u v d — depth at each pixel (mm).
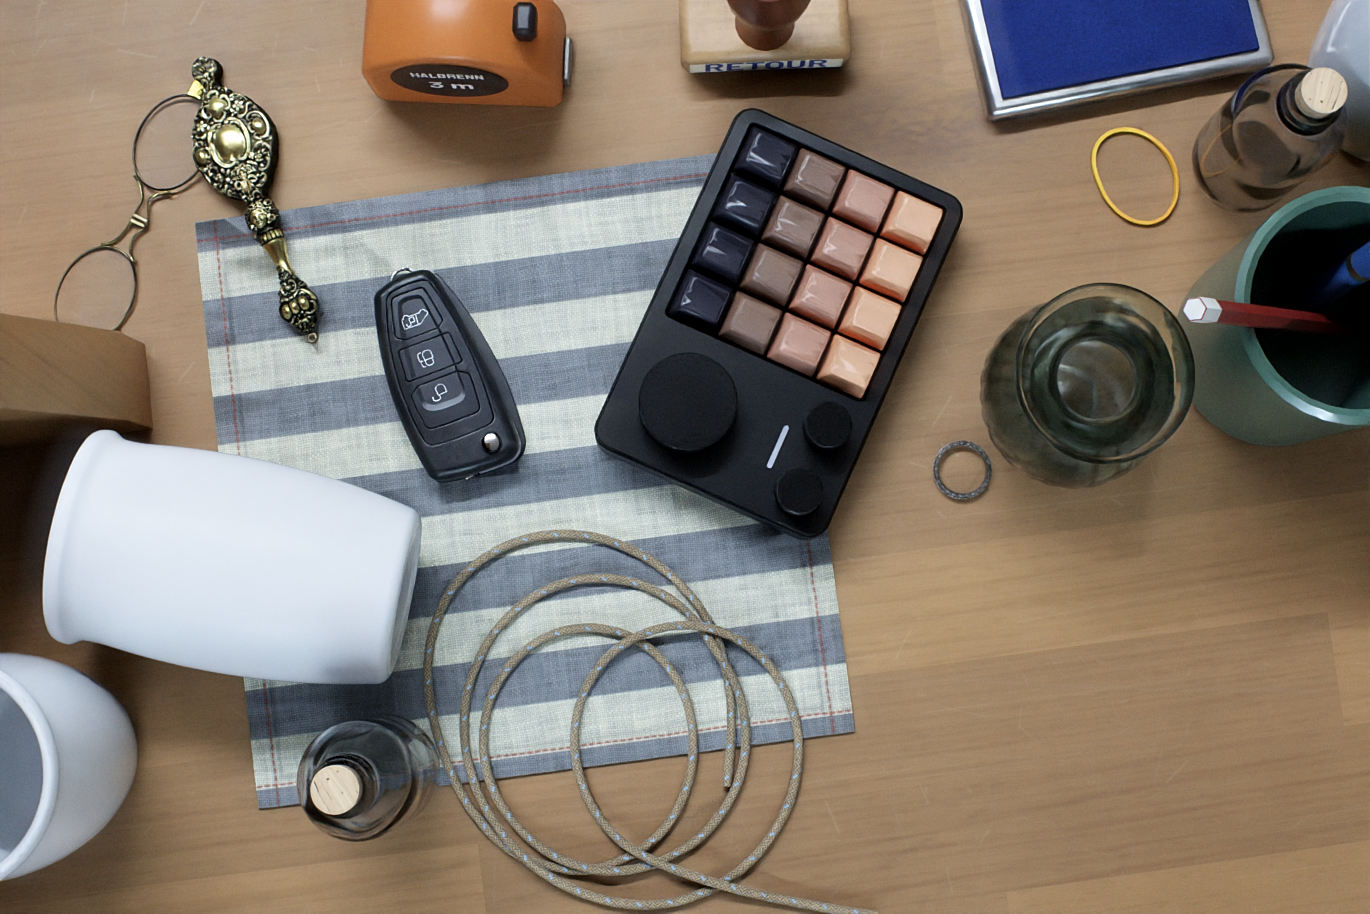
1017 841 698
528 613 704
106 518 633
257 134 712
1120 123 721
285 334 714
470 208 718
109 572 632
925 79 723
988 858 697
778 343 685
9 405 624
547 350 713
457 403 696
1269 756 700
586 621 704
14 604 707
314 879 697
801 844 698
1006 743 701
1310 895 696
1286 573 706
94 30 726
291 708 702
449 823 699
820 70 723
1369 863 696
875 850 698
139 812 700
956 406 712
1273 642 704
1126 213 718
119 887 697
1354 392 697
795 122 722
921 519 708
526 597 702
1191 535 707
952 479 709
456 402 696
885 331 683
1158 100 722
